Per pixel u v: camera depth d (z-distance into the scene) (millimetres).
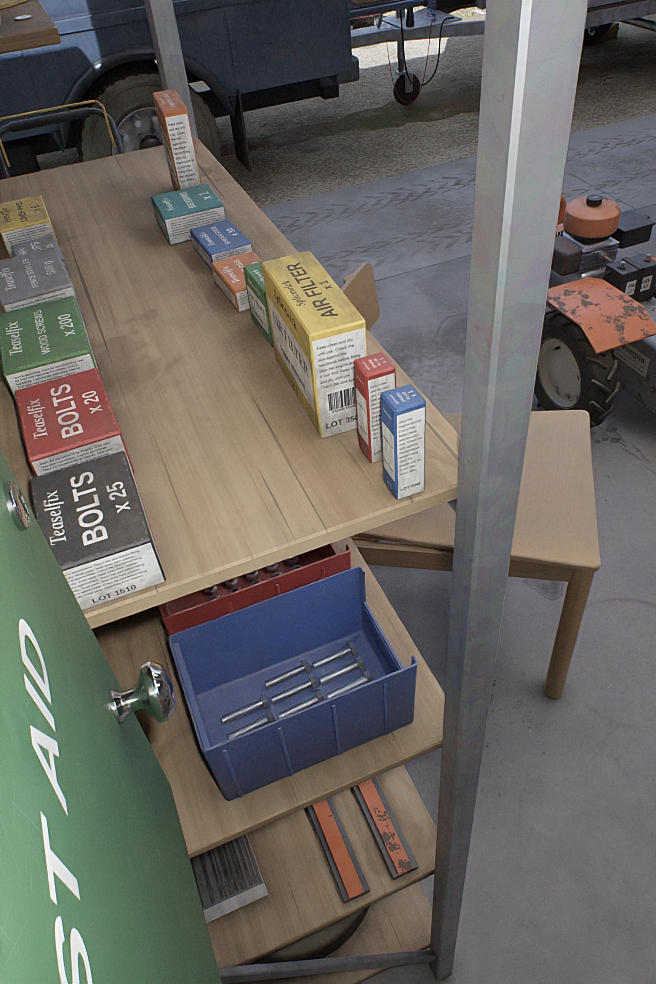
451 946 1298
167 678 406
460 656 675
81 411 588
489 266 413
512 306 422
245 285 759
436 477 567
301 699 883
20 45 1152
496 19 339
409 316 3204
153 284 829
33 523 346
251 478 582
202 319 765
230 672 895
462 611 632
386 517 551
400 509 551
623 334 2231
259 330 741
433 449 591
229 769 751
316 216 4022
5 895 156
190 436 626
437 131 4834
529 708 1832
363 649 927
